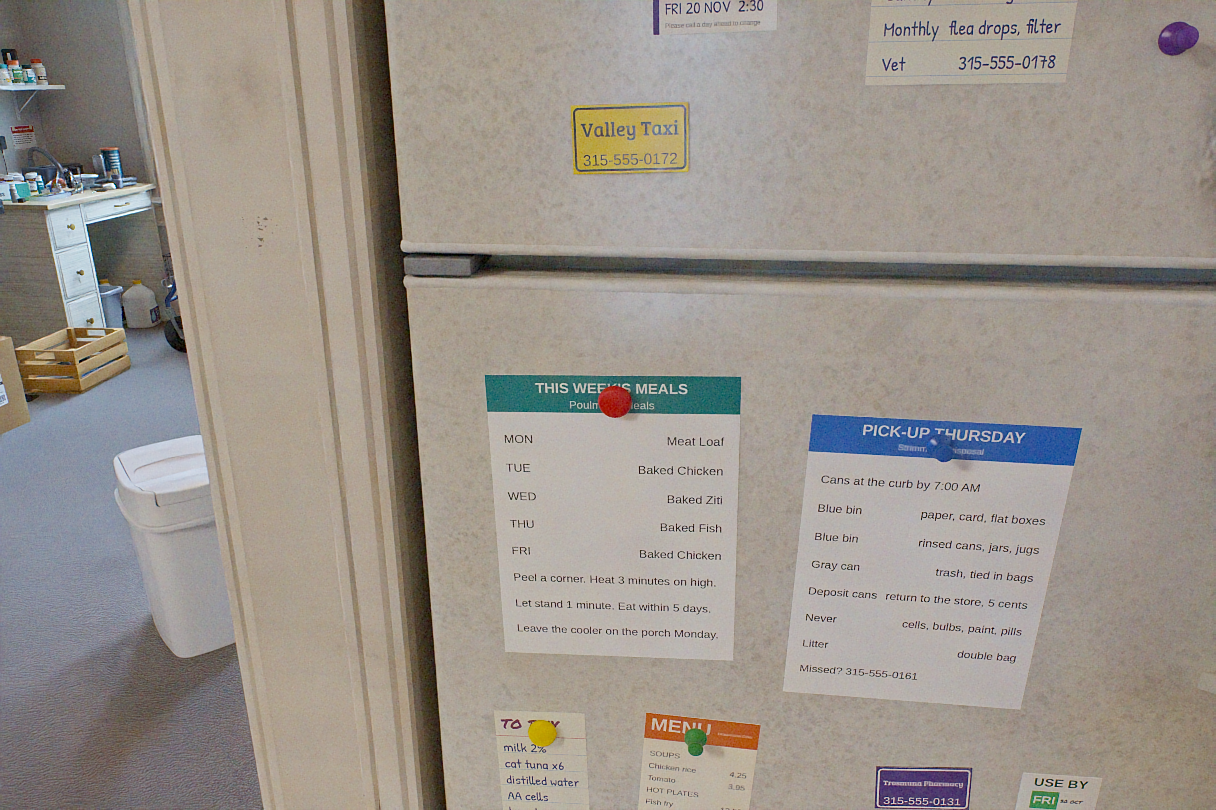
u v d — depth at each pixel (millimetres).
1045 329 699
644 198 694
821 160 672
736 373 736
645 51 657
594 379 749
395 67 679
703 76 660
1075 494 744
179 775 1770
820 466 756
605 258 786
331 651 917
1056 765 838
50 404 3766
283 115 734
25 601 2354
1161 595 768
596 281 722
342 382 798
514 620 839
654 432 760
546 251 716
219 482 863
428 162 700
